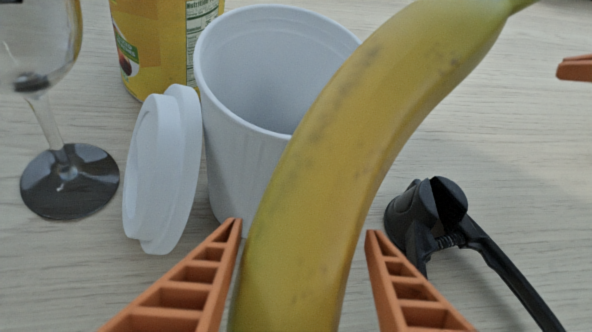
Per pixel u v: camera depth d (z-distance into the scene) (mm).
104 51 350
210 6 274
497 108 418
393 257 112
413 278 103
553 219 354
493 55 466
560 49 503
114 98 326
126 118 318
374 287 110
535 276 319
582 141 418
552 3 561
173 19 265
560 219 355
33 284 243
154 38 276
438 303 94
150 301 88
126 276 256
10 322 230
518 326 293
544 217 353
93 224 269
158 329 83
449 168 360
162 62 292
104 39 357
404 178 344
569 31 530
